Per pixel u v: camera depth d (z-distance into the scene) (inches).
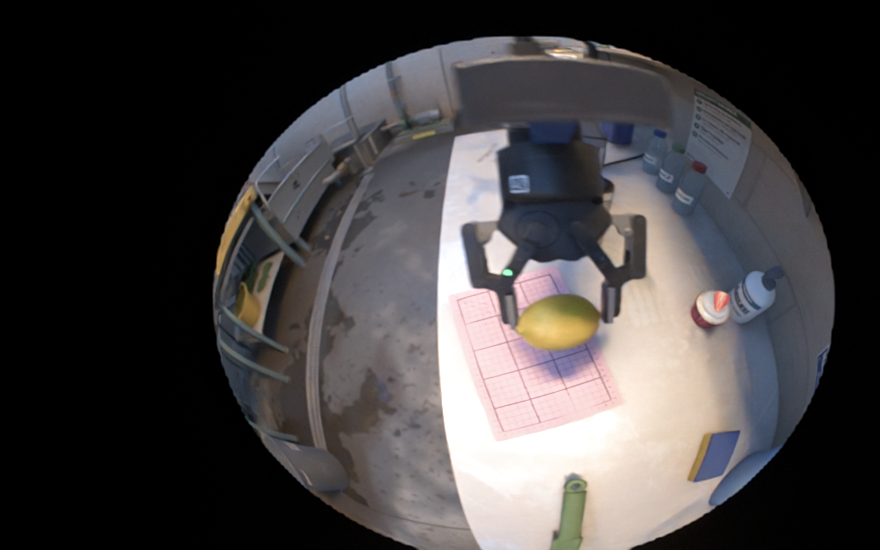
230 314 29.91
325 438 42.60
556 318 8.39
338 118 81.06
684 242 19.08
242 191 23.68
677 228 19.82
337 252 69.85
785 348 12.89
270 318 59.91
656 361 14.96
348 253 68.16
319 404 47.06
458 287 18.31
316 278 65.07
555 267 18.41
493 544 8.93
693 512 8.07
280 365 51.97
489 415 14.07
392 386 49.50
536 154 6.12
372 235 70.51
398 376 50.52
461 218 21.52
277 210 49.76
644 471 11.59
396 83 72.22
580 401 14.14
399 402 47.81
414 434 44.48
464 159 26.47
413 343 53.89
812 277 9.05
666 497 10.10
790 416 9.13
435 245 66.05
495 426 13.74
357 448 42.17
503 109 2.44
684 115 16.86
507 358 15.65
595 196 7.03
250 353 53.84
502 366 15.44
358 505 32.23
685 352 15.01
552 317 8.40
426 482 39.00
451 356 16.03
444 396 14.84
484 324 16.77
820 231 6.01
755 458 8.19
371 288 61.37
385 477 38.92
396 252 66.19
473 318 17.01
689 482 10.39
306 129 73.47
